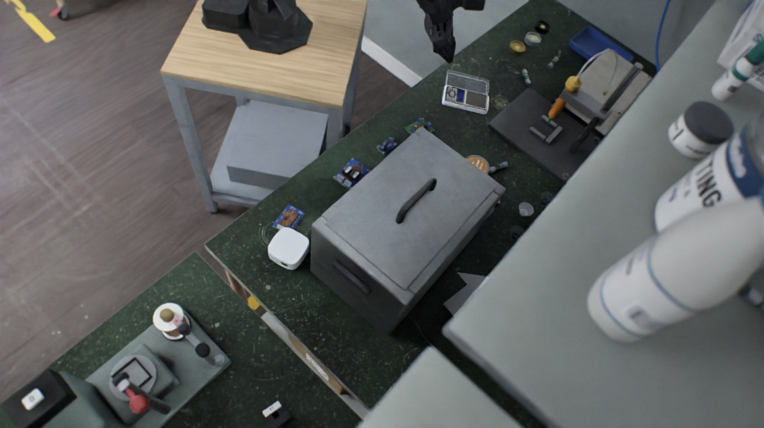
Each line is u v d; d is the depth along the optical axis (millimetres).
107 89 2040
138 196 1814
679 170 501
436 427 340
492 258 1012
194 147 1450
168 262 1704
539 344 382
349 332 890
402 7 2034
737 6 692
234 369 828
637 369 384
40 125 1903
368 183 810
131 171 1862
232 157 1663
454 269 986
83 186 1799
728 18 670
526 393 361
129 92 2049
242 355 842
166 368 764
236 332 860
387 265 740
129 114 1993
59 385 609
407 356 884
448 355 896
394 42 2204
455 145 1149
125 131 1948
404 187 816
